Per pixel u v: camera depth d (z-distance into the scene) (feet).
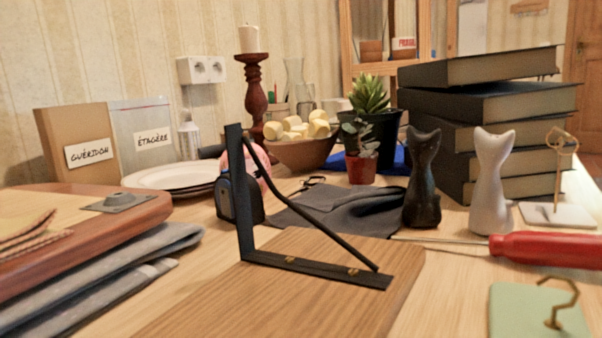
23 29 2.070
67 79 2.282
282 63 4.407
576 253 1.024
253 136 2.654
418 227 1.423
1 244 0.968
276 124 2.428
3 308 0.896
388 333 0.881
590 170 10.575
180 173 2.352
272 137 2.427
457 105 1.636
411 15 9.831
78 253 1.033
